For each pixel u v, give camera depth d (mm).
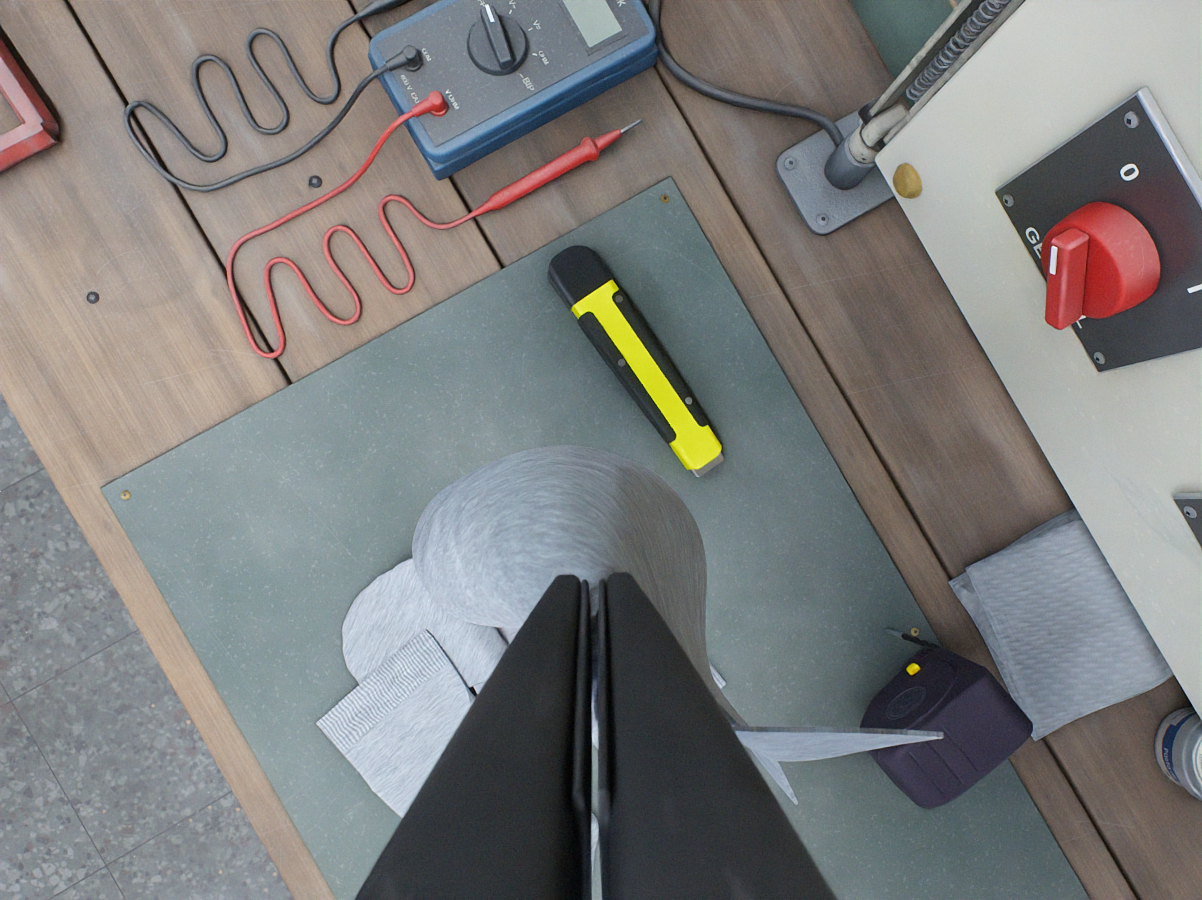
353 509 578
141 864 1420
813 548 598
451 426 585
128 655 1431
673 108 607
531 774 88
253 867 1431
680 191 605
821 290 609
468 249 593
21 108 557
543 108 573
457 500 286
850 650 597
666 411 574
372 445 580
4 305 571
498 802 84
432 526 319
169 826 1425
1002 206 385
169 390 576
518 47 558
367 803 571
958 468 611
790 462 599
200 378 577
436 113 556
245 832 1433
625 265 597
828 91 615
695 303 599
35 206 575
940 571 607
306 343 583
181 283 579
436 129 558
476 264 593
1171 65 279
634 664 104
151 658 1433
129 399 574
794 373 605
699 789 84
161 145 582
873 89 618
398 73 558
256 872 1431
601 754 91
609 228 597
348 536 577
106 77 582
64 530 1432
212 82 586
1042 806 605
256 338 581
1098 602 593
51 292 573
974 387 614
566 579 125
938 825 596
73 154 578
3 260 572
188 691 569
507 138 586
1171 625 436
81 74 580
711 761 88
